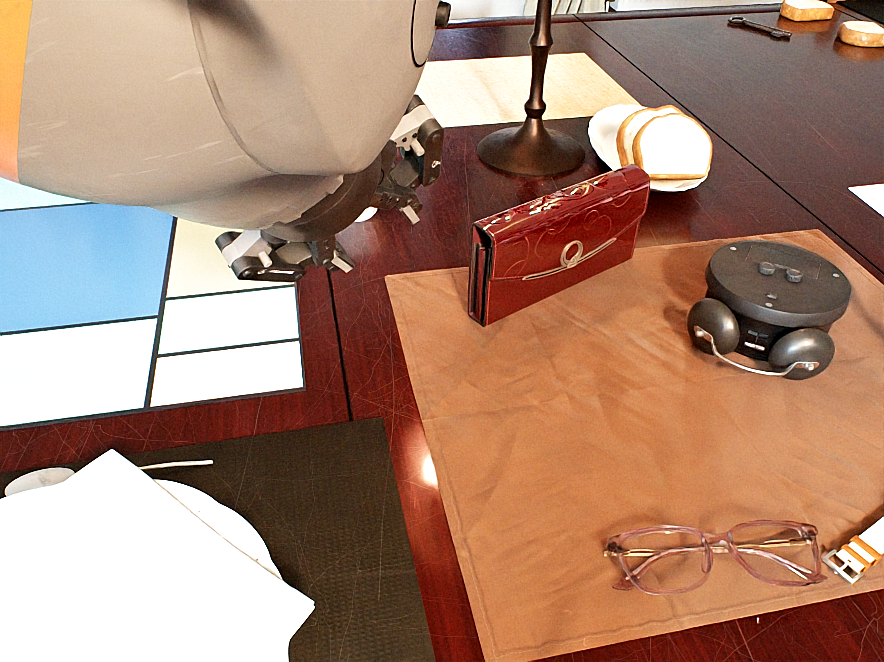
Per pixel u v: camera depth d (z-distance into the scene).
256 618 0.409
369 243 0.774
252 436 0.553
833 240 0.791
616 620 0.442
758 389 0.603
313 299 0.695
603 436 0.560
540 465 0.537
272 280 0.417
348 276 0.726
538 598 0.453
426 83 1.139
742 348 0.629
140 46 0.144
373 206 0.399
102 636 0.413
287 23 0.129
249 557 0.441
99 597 0.429
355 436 0.555
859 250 0.775
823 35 1.361
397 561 0.470
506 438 0.557
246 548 0.451
